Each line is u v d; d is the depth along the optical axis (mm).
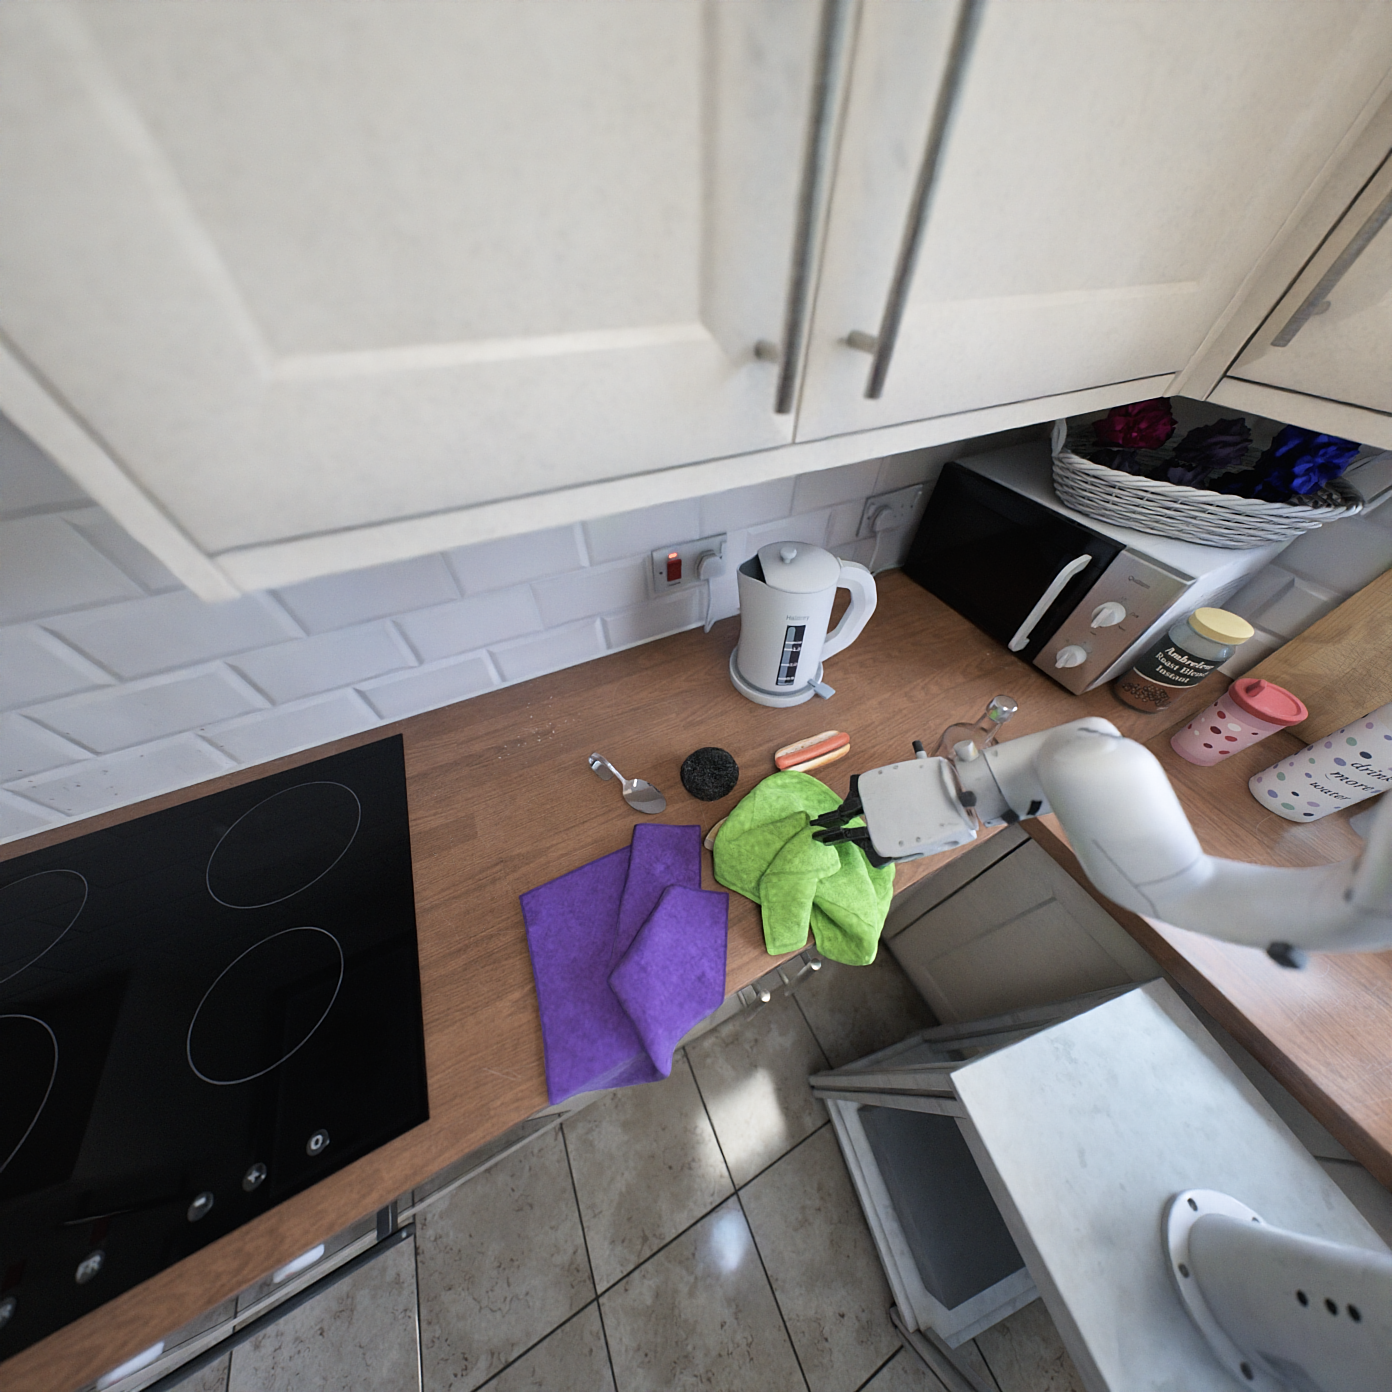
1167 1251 418
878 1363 877
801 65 228
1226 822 661
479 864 604
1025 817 431
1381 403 459
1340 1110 457
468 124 199
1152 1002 552
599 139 219
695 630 926
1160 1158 463
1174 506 647
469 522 310
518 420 278
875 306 329
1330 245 456
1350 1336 310
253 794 661
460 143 202
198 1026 481
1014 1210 444
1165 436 675
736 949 542
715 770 686
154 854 601
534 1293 926
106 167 166
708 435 339
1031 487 807
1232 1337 381
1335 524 698
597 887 583
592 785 686
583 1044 476
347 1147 423
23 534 432
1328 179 444
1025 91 285
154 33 157
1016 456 900
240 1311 689
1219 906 308
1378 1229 477
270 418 230
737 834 594
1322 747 615
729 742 742
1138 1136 474
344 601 601
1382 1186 462
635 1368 869
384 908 561
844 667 861
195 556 254
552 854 615
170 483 230
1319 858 627
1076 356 455
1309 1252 349
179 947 530
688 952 529
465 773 696
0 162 157
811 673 775
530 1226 985
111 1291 367
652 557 764
